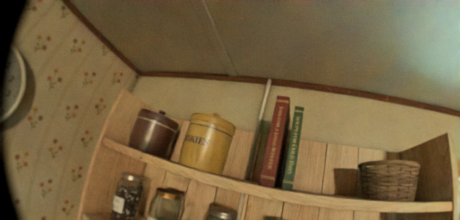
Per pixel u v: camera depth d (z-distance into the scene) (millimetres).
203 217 494
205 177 325
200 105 682
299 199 302
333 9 357
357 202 292
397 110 627
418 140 571
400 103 632
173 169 333
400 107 632
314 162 555
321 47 484
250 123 637
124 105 447
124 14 403
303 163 555
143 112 445
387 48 423
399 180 334
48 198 295
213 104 680
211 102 684
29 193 215
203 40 525
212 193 526
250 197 519
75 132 449
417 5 278
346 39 434
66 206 372
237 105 671
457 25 273
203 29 476
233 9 399
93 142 545
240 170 555
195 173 329
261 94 685
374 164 384
